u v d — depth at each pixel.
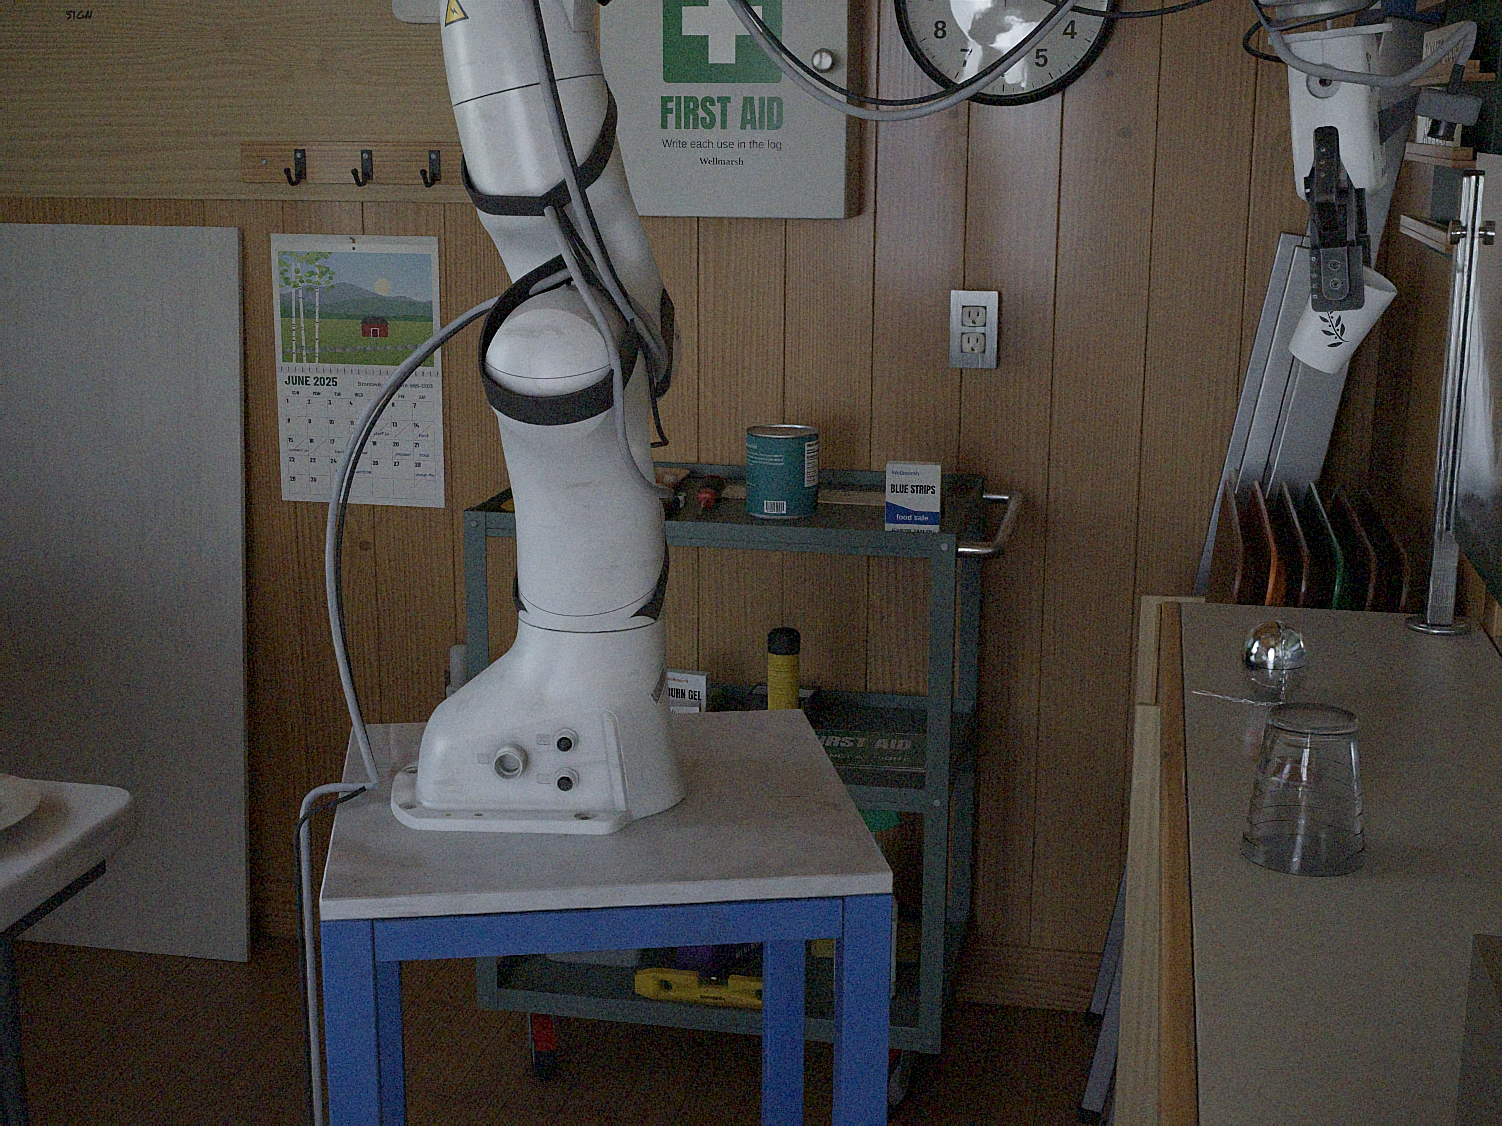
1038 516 2.961
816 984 2.868
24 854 1.744
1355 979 1.092
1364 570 2.139
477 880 1.329
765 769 1.558
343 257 3.088
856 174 2.879
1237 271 2.826
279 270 3.114
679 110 2.806
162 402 3.165
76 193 3.140
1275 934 1.151
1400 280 2.615
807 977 2.891
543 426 1.324
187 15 3.039
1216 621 1.863
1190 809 1.359
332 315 3.112
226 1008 3.101
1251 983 1.086
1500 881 1.232
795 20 2.747
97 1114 2.769
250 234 3.116
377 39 2.987
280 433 3.172
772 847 1.393
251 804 3.339
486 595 2.668
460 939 1.317
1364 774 1.432
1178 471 2.905
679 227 2.975
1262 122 2.775
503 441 1.399
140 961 3.269
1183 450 2.897
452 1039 3.003
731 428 3.027
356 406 3.136
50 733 3.283
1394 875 1.242
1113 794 3.032
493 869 1.349
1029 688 3.022
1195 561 2.929
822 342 2.970
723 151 2.807
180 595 3.202
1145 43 2.784
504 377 1.319
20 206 3.185
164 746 3.244
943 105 1.307
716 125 2.801
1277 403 2.468
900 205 2.902
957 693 3.047
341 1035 1.318
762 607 3.080
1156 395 2.887
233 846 3.242
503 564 3.151
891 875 1.349
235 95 3.051
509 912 1.321
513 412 1.323
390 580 3.197
